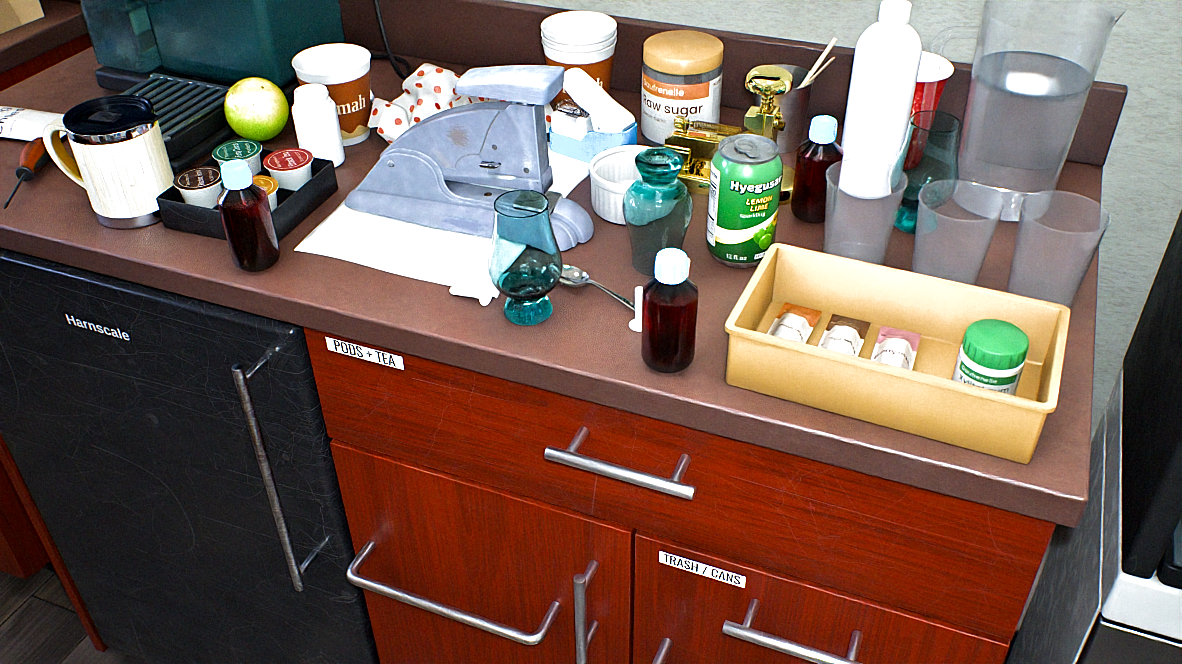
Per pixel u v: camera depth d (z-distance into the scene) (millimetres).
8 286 1175
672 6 1242
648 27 1249
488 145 999
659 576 1010
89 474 1359
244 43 1216
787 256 909
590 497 981
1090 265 986
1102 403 1327
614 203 1042
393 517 1128
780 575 946
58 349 1211
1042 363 864
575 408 919
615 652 1113
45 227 1066
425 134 1019
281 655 1447
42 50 1511
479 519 1069
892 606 917
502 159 1003
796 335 876
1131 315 1244
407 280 980
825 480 854
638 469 933
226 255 1019
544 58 1329
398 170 1049
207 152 1176
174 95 1214
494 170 1014
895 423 803
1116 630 1035
